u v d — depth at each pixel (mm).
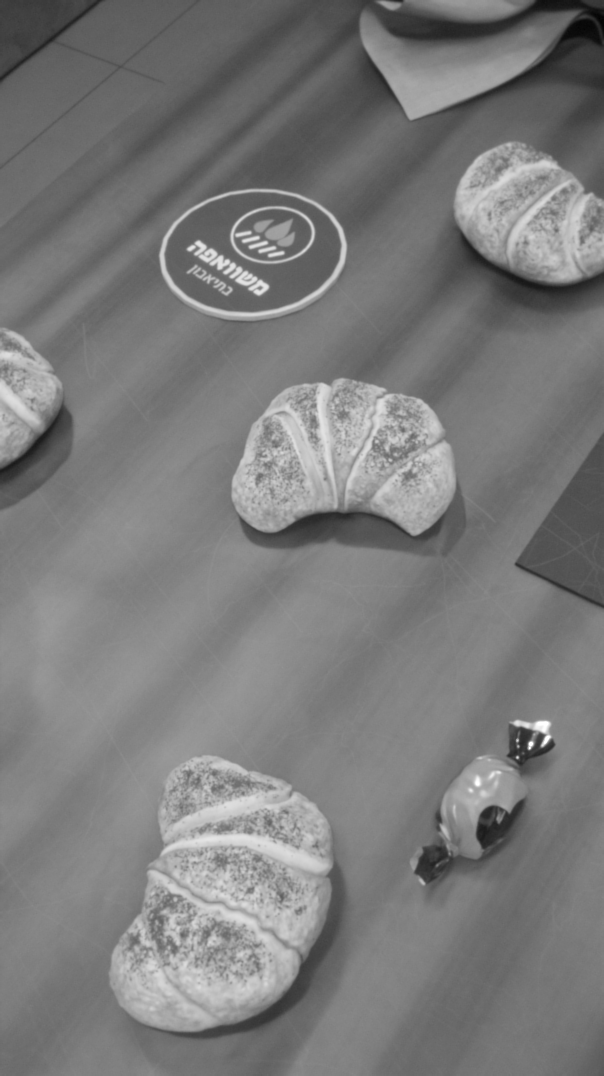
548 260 565
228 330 585
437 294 591
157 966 380
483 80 678
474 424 542
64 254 622
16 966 415
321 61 705
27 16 2504
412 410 502
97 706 471
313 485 499
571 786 441
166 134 675
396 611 488
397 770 449
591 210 569
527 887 421
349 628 485
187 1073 393
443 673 471
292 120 676
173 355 577
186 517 521
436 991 403
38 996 409
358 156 654
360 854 431
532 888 421
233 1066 393
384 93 685
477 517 513
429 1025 397
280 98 688
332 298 593
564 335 570
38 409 528
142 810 445
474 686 467
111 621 493
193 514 522
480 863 427
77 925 422
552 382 554
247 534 514
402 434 491
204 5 2651
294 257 606
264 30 726
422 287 594
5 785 454
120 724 466
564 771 445
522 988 402
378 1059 392
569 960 406
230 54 714
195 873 391
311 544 509
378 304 589
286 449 497
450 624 483
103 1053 397
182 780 423
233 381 565
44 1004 407
